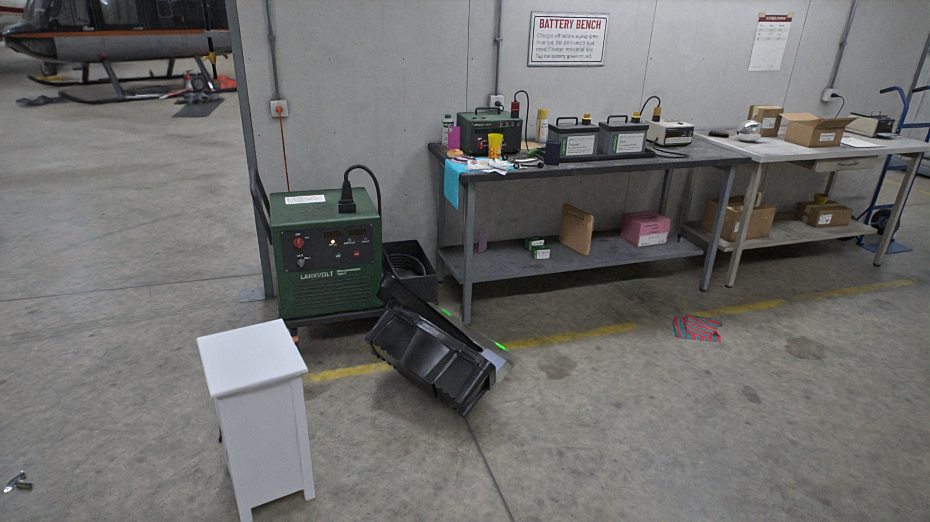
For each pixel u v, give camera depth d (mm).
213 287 3619
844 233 4151
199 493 2153
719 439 2511
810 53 4056
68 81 10709
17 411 2527
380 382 2798
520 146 3249
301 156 3241
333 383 2779
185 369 2841
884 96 4446
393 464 2317
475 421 2565
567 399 2727
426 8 3125
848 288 3900
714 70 3866
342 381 2795
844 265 4244
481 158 3133
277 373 1860
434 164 3512
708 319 3452
